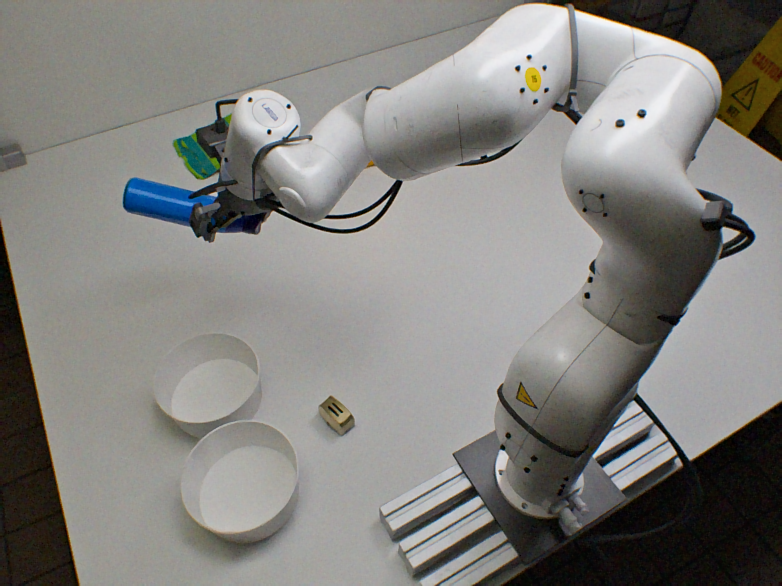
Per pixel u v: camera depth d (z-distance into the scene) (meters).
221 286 1.146
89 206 1.286
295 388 1.007
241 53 1.487
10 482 1.776
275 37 1.503
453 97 0.453
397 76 1.600
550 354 0.502
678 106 0.412
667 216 0.388
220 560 0.836
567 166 0.416
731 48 2.819
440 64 0.477
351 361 1.041
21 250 1.205
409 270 1.171
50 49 1.268
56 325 1.089
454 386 1.010
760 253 1.199
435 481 0.866
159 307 1.115
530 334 1.076
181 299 1.126
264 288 1.143
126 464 0.924
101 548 0.846
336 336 1.074
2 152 1.344
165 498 0.891
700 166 1.368
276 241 1.220
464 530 0.823
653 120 0.397
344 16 1.557
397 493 0.896
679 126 0.405
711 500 1.737
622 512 1.716
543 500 0.812
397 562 0.835
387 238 1.225
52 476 1.783
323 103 1.523
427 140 0.491
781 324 1.090
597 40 0.477
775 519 1.703
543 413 0.527
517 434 0.584
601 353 0.498
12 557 1.639
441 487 0.867
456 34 1.738
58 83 1.323
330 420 0.937
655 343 0.519
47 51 1.268
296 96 1.542
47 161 1.380
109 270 1.172
